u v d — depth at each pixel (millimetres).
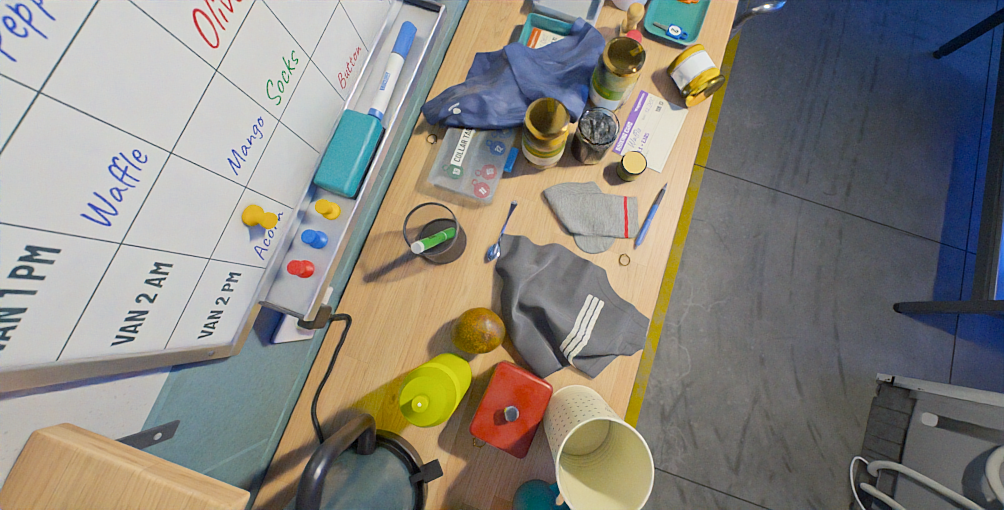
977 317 1472
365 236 608
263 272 382
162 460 250
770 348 1440
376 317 581
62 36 185
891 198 1557
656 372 1419
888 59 1675
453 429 553
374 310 583
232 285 347
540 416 495
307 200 405
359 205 407
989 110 1636
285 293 394
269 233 371
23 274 201
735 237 1518
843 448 1379
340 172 390
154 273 271
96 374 250
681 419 1390
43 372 220
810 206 1546
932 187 1568
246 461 489
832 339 1450
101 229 229
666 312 1460
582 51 629
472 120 588
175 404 345
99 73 204
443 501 536
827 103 1632
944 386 1192
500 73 623
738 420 1392
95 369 249
